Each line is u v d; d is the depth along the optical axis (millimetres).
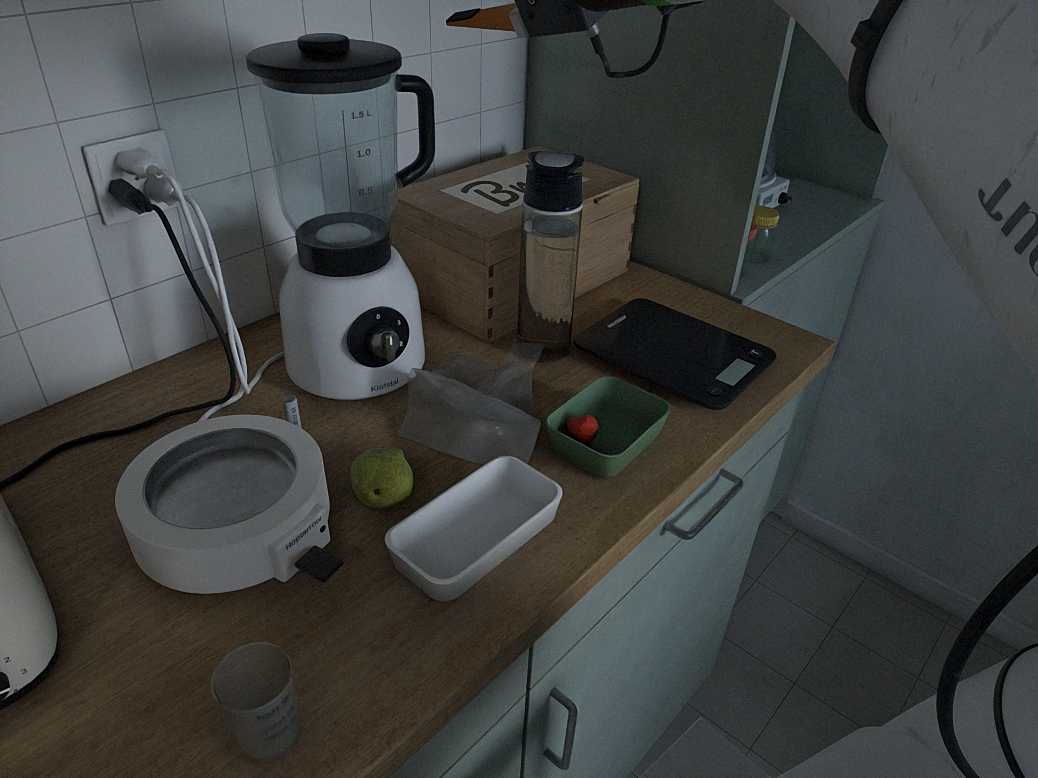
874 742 469
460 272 959
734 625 1709
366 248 791
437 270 991
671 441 828
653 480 775
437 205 970
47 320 796
